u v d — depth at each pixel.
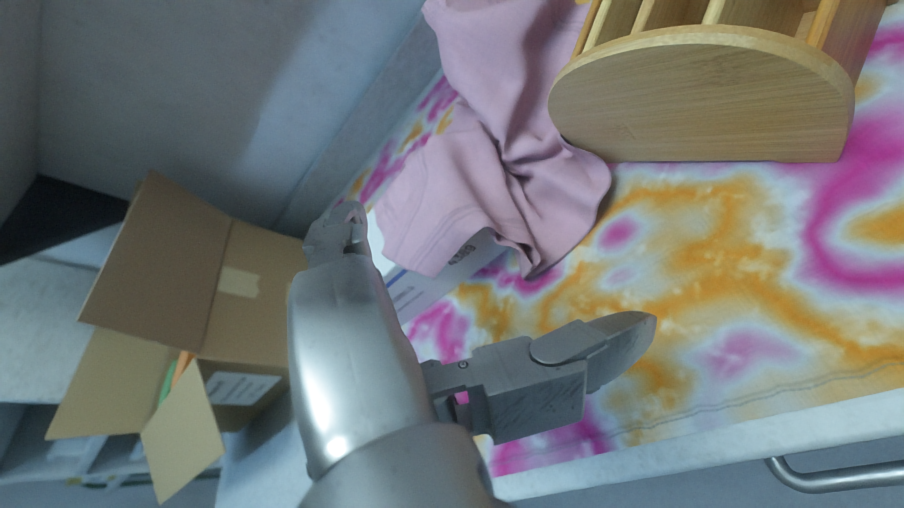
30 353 0.718
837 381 0.166
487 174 0.319
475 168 0.327
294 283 0.131
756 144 0.197
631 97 0.197
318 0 0.496
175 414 0.549
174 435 0.560
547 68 0.319
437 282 0.368
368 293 0.123
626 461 0.219
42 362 0.723
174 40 0.508
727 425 0.189
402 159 0.571
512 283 0.327
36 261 0.792
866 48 0.186
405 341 0.118
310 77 0.578
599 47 0.180
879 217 0.171
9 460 1.202
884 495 0.684
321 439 0.093
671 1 0.182
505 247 0.338
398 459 0.080
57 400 0.711
